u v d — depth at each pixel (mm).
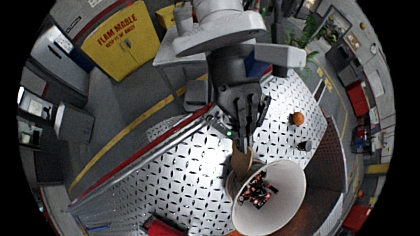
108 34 744
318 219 228
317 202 372
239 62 103
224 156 329
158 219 242
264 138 341
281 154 323
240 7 82
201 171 318
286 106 370
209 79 616
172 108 1455
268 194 218
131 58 1372
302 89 394
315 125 346
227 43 88
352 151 1064
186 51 89
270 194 217
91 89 1642
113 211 251
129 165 319
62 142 1225
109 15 665
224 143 340
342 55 1220
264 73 424
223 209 280
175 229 230
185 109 1216
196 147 338
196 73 1596
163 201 288
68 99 1000
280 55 54
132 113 1448
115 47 995
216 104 140
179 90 1522
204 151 334
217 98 135
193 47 82
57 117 630
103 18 626
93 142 1317
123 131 1375
